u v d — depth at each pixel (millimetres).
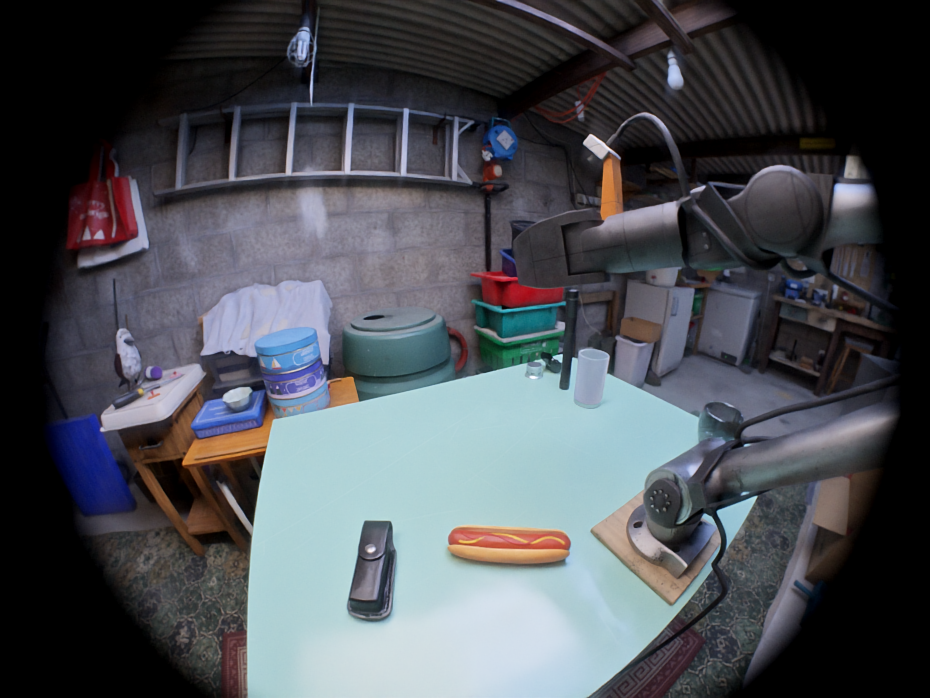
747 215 148
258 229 1202
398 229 1539
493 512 372
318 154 1211
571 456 473
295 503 370
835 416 1369
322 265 1417
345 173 1196
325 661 170
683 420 533
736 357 2473
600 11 613
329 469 449
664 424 529
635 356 2047
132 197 781
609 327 2539
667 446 464
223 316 1012
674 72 623
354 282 1524
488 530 316
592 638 194
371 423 585
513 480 430
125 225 754
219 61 751
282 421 579
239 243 1176
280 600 223
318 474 435
